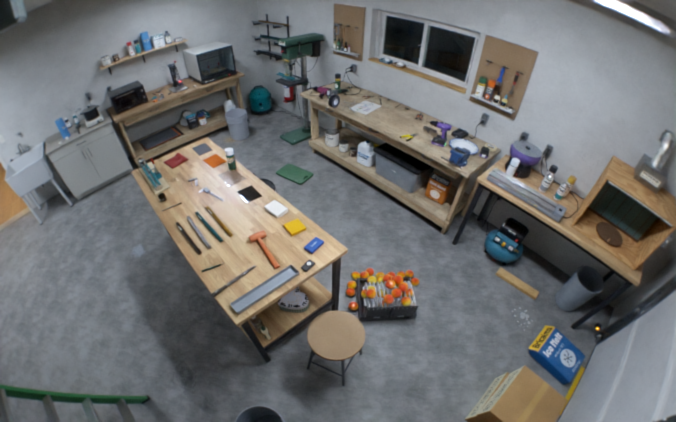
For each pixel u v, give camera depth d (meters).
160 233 3.011
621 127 1.682
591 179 2.085
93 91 3.113
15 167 2.732
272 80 4.739
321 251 1.802
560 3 1.502
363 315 2.365
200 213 2.004
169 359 2.111
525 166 2.278
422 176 3.041
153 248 2.870
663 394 0.874
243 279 1.656
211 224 1.936
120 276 2.617
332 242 1.850
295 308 2.159
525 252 2.899
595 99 1.738
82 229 3.024
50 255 2.737
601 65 1.558
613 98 1.621
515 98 2.229
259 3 3.820
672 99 1.250
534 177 2.368
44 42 2.253
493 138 2.629
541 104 2.105
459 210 3.101
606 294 2.404
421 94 2.946
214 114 4.402
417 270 2.756
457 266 2.786
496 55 2.126
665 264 1.786
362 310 2.396
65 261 2.696
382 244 2.963
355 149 3.527
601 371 1.702
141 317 2.342
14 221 3.094
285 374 2.095
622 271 1.679
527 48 1.900
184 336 2.257
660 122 1.409
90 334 2.173
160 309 2.410
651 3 0.866
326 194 3.446
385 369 2.132
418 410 1.908
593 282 2.266
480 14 2.013
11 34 1.862
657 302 1.531
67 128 3.071
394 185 3.238
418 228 3.112
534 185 2.290
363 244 2.960
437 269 2.763
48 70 2.504
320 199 3.388
